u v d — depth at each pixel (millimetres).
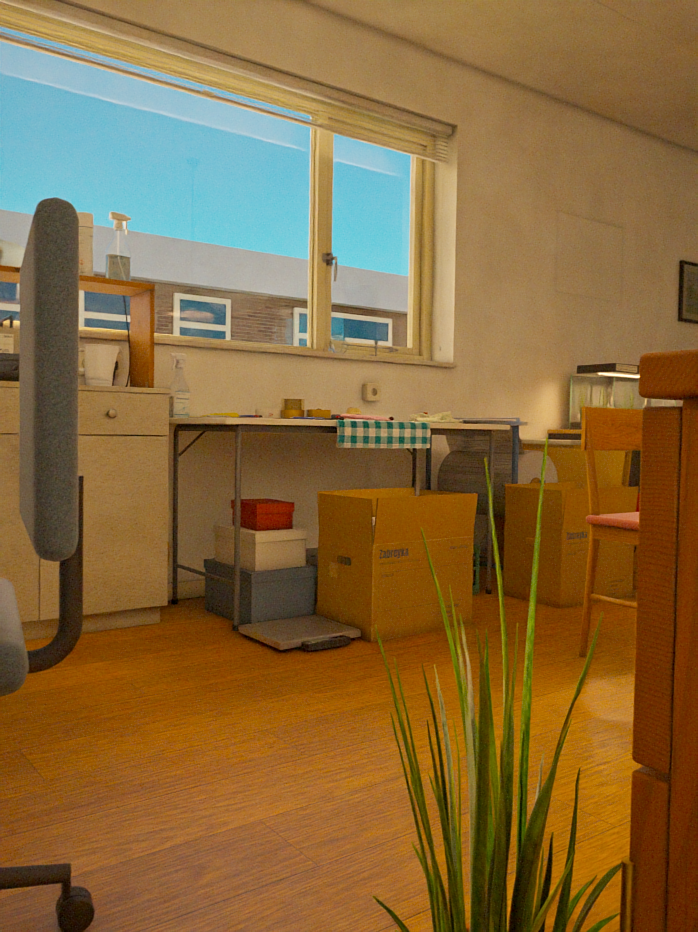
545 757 1798
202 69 3428
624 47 4032
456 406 4300
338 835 1435
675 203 5389
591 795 1611
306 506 3769
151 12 3243
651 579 328
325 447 3819
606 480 3830
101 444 2788
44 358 920
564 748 1851
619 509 3535
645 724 331
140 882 1276
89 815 1494
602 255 4963
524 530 3501
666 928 323
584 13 3713
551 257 4692
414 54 4040
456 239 4253
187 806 1536
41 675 2331
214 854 1364
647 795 330
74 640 1132
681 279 5430
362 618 2798
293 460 3717
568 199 4759
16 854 1354
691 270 5495
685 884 315
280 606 2989
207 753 1789
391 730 1945
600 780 1682
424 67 4080
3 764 1713
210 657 2543
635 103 4707
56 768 1698
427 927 1172
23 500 1148
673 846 319
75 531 948
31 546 2665
